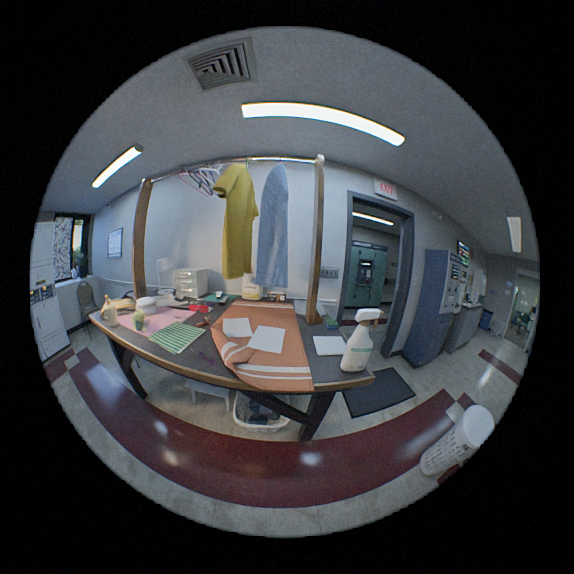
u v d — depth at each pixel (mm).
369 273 3618
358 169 1202
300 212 1304
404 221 1432
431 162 567
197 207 1262
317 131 767
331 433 714
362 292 3710
